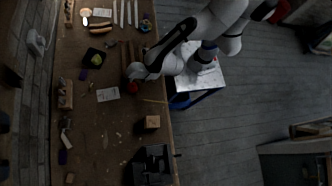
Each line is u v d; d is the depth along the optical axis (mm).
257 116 2165
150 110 945
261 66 2451
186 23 537
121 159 835
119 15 1079
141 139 887
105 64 958
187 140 1837
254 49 2520
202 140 1879
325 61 3050
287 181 1590
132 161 834
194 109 1967
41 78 744
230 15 499
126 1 1127
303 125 1750
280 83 2459
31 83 644
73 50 935
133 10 1118
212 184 1761
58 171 746
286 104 2368
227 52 841
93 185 768
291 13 2579
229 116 2057
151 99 966
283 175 1642
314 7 2391
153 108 953
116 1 1107
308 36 2849
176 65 665
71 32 963
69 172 757
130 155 851
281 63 2601
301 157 1447
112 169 811
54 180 729
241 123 2071
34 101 664
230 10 489
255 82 2326
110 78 942
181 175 1713
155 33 1105
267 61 2520
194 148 1830
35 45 623
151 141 897
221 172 1825
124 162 834
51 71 875
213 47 940
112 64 969
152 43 1077
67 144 776
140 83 978
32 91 650
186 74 1134
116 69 966
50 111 835
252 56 2462
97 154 813
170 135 932
